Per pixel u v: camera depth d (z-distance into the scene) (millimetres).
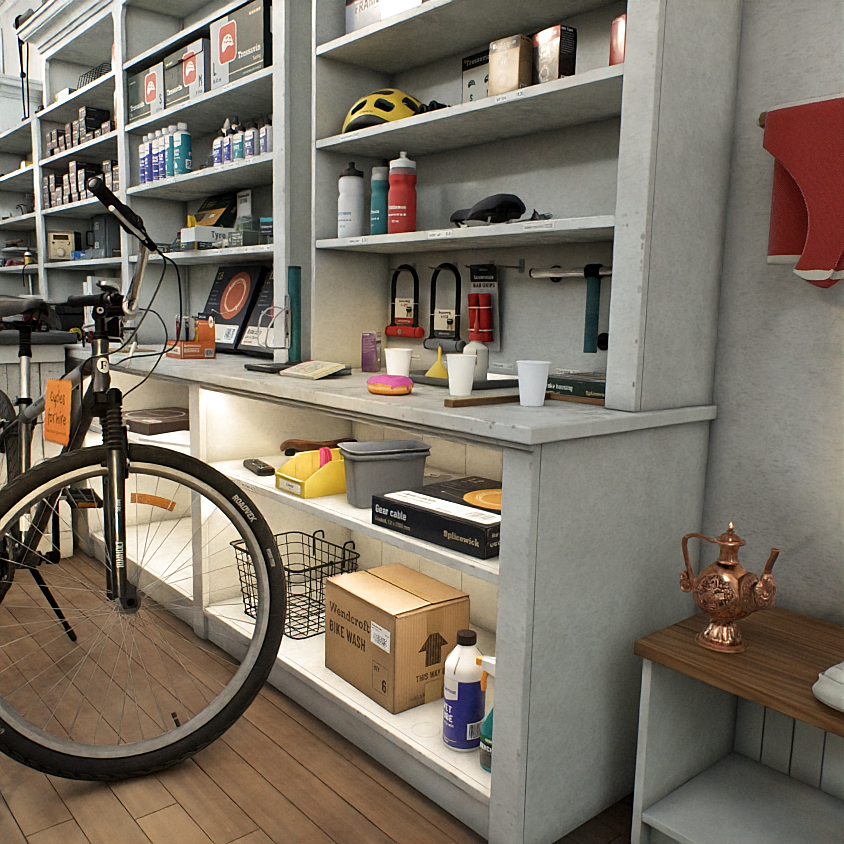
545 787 1481
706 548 1737
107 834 1515
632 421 1480
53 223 4283
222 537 2420
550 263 1987
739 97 1603
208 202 3204
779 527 1610
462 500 1704
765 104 1564
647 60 1434
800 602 1590
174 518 3352
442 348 2244
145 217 3400
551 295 1992
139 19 3281
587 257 1900
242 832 1530
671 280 1540
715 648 1401
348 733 1862
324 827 1550
